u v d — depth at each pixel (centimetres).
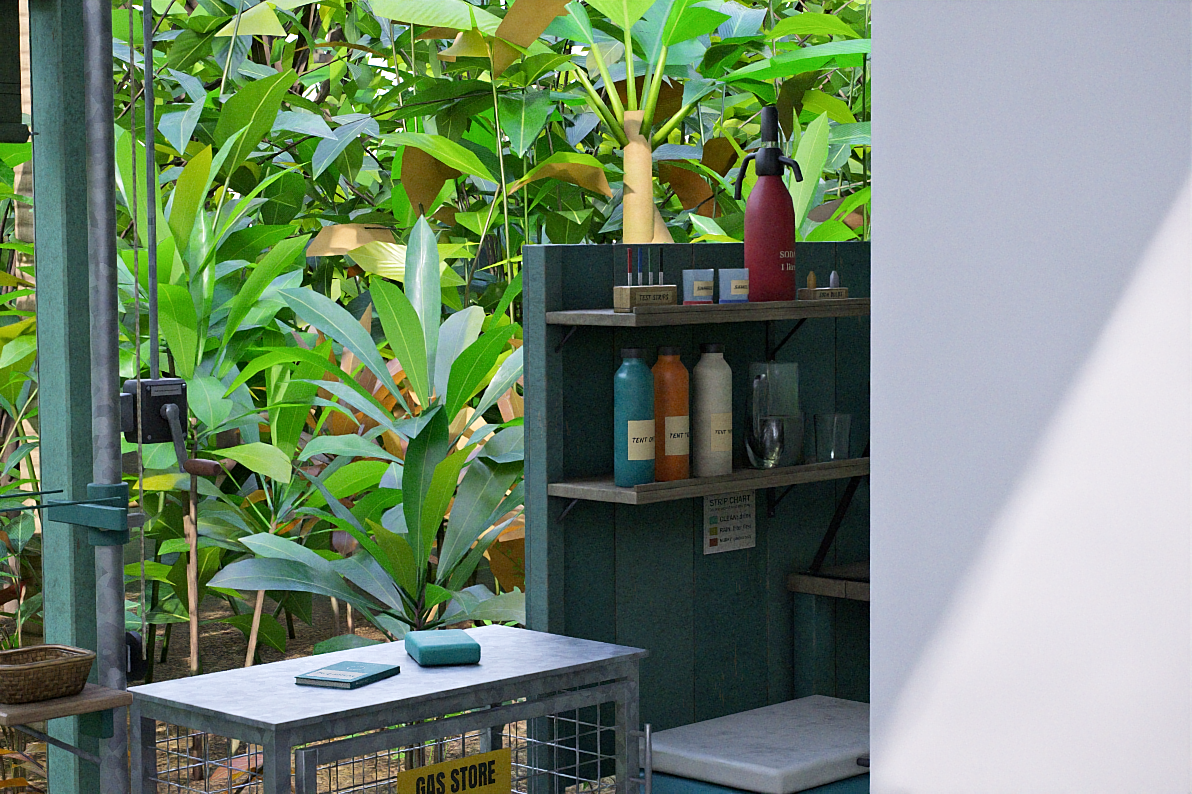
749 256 438.9
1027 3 153.6
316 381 638.9
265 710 343.6
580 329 425.9
